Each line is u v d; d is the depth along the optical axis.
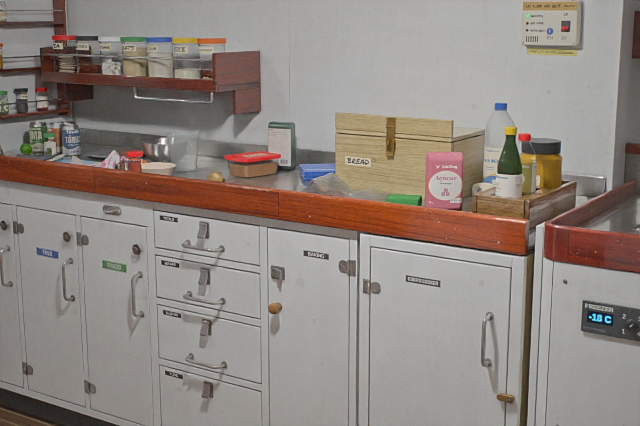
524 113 2.887
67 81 3.581
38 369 3.430
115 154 3.235
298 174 3.184
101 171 3.058
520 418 2.417
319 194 2.623
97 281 3.184
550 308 2.290
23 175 3.267
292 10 3.278
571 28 2.732
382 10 3.090
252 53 3.341
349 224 2.575
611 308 2.200
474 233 2.377
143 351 3.120
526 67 2.859
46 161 3.200
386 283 2.543
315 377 2.751
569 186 2.581
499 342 2.390
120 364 3.191
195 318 2.969
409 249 2.487
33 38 3.744
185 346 3.013
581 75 2.773
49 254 3.292
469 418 2.474
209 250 2.839
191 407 3.044
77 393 3.336
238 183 3.018
